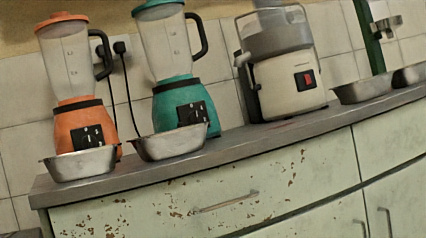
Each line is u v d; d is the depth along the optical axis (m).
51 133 1.325
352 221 0.858
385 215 0.881
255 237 0.802
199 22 1.271
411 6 1.758
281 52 1.191
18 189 1.273
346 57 1.621
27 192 1.278
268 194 0.822
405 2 1.752
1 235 1.201
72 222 0.729
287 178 0.836
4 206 1.253
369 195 0.877
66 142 1.070
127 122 1.387
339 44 1.622
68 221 0.728
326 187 0.854
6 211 1.252
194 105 1.148
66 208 0.731
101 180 0.743
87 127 1.075
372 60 1.450
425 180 0.924
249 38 1.236
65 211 0.730
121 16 1.436
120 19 1.434
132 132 1.386
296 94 1.175
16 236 1.155
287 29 1.186
